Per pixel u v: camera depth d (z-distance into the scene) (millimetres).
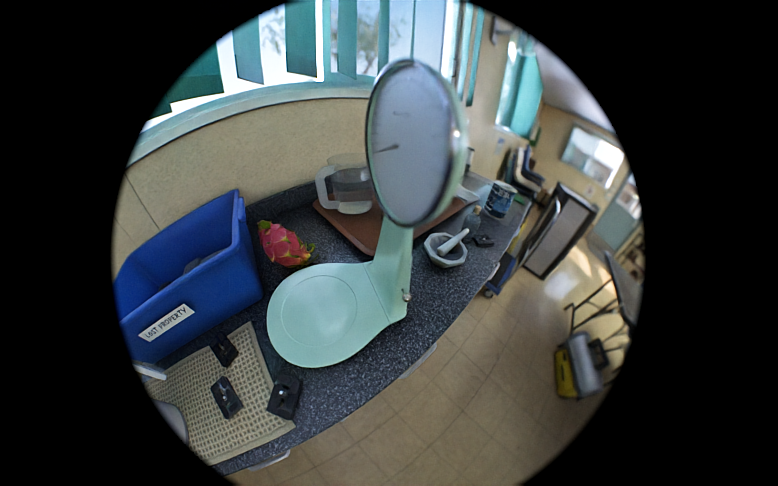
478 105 738
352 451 572
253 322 244
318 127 399
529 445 442
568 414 479
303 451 535
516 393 728
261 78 196
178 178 216
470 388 815
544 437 440
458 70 495
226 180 317
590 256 1771
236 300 232
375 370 211
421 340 243
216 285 187
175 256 260
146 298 179
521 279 1432
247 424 128
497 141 1212
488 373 868
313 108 351
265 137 324
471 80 480
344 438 626
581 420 394
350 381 198
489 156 1274
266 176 392
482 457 480
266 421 139
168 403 87
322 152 459
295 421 149
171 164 186
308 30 156
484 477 380
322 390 186
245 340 217
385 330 254
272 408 147
